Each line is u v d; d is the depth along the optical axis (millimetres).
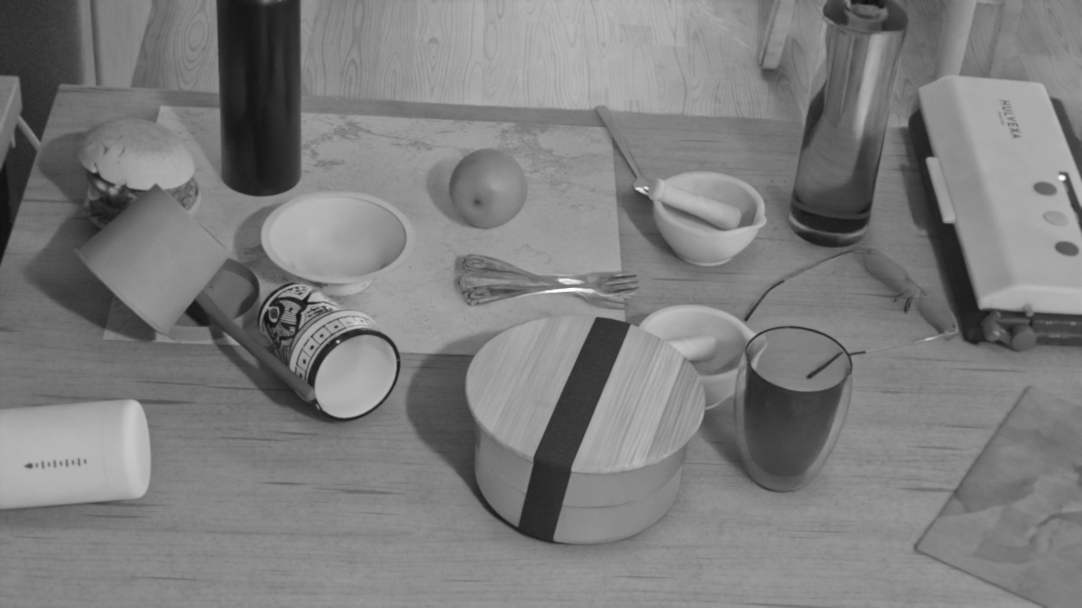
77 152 1806
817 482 1642
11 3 2885
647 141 2019
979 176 1887
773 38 3876
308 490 1598
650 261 1862
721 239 1819
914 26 4077
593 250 1867
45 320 1743
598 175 1964
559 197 1931
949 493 1641
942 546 1589
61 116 1990
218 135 1977
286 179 1900
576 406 1550
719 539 1583
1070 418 1722
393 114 2029
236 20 1793
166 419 1653
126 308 1759
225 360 1716
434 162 1964
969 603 1545
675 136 2029
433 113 2035
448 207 1907
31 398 1663
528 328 1622
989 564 1577
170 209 1649
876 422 1704
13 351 1708
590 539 1554
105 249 1647
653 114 2058
